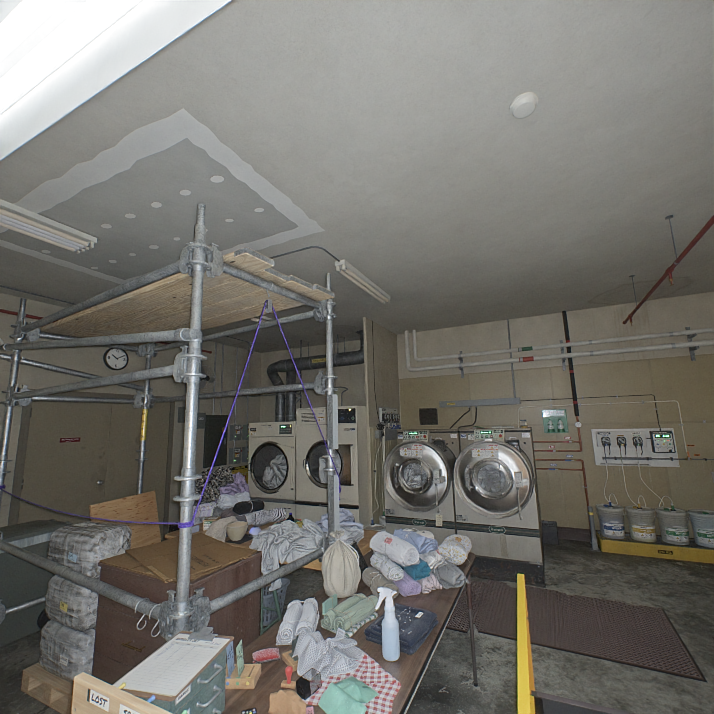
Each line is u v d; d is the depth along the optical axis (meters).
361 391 6.954
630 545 4.572
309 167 2.310
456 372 6.219
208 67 1.651
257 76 1.699
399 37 1.544
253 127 1.989
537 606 3.355
